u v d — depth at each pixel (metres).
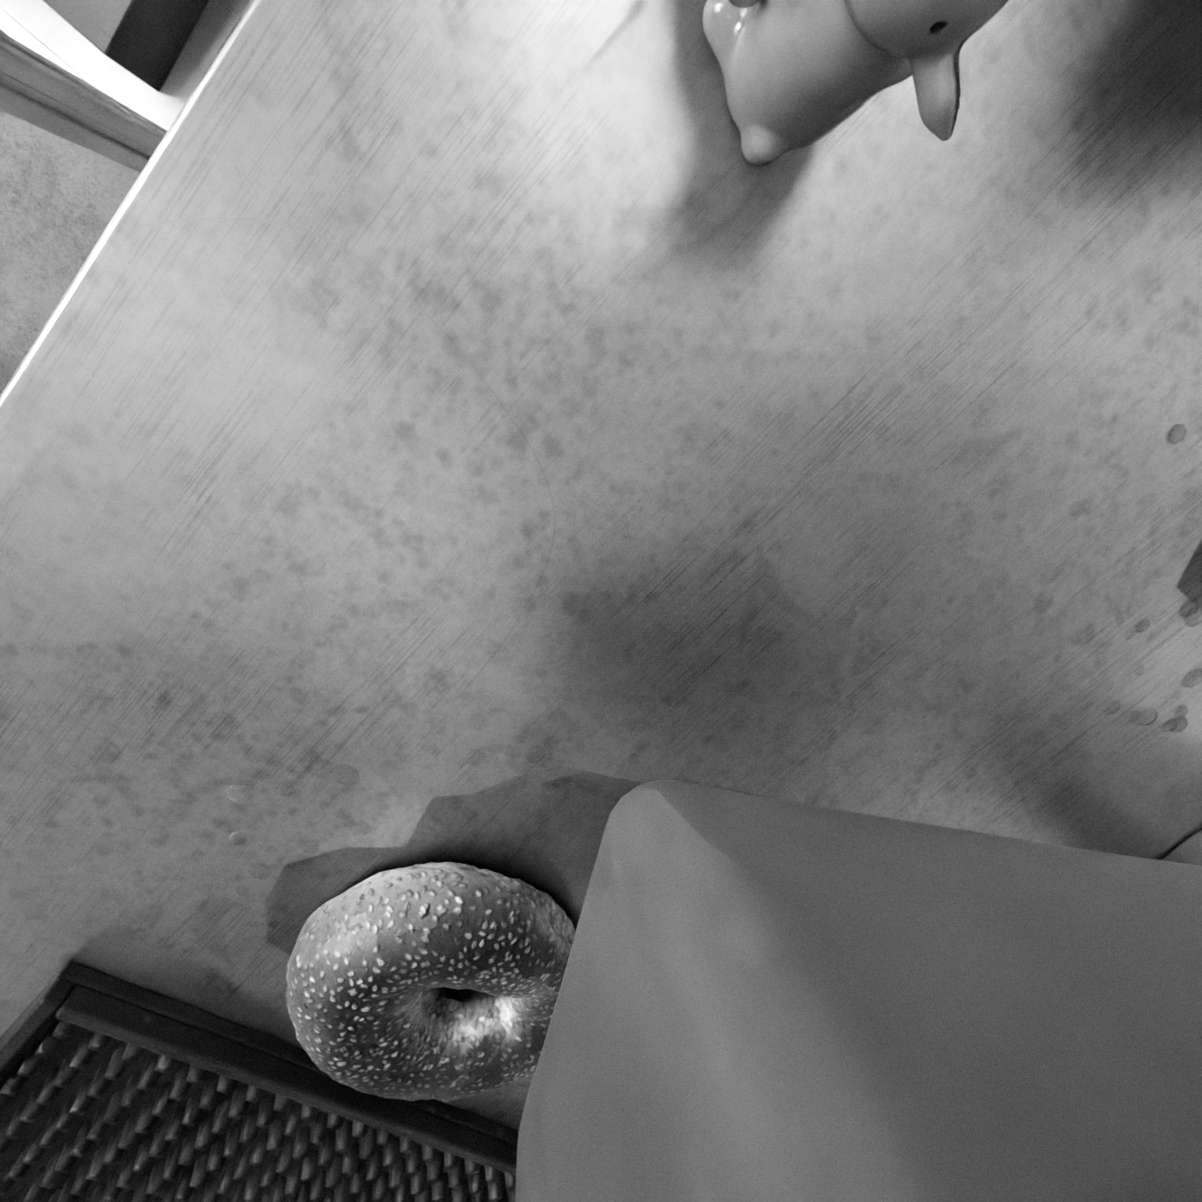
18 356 0.882
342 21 0.117
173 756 0.175
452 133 0.127
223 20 0.660
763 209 0.140
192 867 0.191
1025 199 0.146
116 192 0.823
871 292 0.150
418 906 0.182
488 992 0.194
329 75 0.120
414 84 0.123
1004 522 0.181
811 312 0.150
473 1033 0.208
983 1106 0.051
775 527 0.172
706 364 0.152
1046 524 0.183
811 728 0.202
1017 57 0.134
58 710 0.165
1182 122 0.144
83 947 0.198
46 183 0.810
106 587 0.154
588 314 0.144
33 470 0.141
